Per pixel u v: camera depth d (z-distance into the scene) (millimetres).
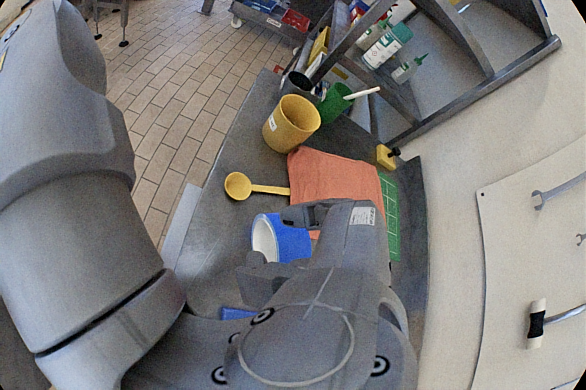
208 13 1748
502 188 345
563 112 156
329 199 191
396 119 848
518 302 214
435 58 685
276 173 400
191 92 1366
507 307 235
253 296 123
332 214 122
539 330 119
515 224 288
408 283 498
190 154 1234
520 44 258
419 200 579
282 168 410
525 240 252
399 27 444
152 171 1083
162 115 1206
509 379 127
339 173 475
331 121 516
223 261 304
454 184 506
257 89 447
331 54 512
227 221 327
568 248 129
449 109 540
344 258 86
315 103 506
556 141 194
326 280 64
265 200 371
